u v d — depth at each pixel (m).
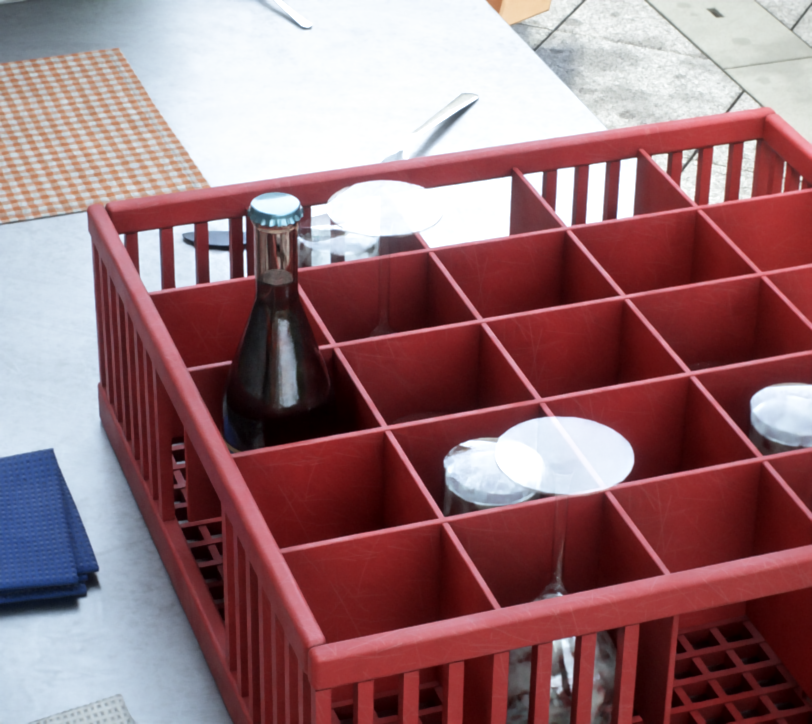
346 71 2.139
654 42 4.392
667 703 1.268
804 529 1.293
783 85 4.239
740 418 1.438
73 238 1.864
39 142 2.005
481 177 1.636
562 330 1.482
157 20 2.231
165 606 1.462
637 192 1.680
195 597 1.421
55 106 2.066
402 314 1.552
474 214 1.907
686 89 4.216
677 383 1.408
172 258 1.589
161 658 1.418
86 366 1.701
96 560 1.487
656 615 1.217
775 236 1.623
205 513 1.460
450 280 1.503
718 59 4.330
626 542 1.284
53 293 1.790
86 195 1.924
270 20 2.235
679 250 1.601
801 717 1.363
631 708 1.247
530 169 1.647
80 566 1.480
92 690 1.392
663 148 1.675
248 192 1.581
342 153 1.998
